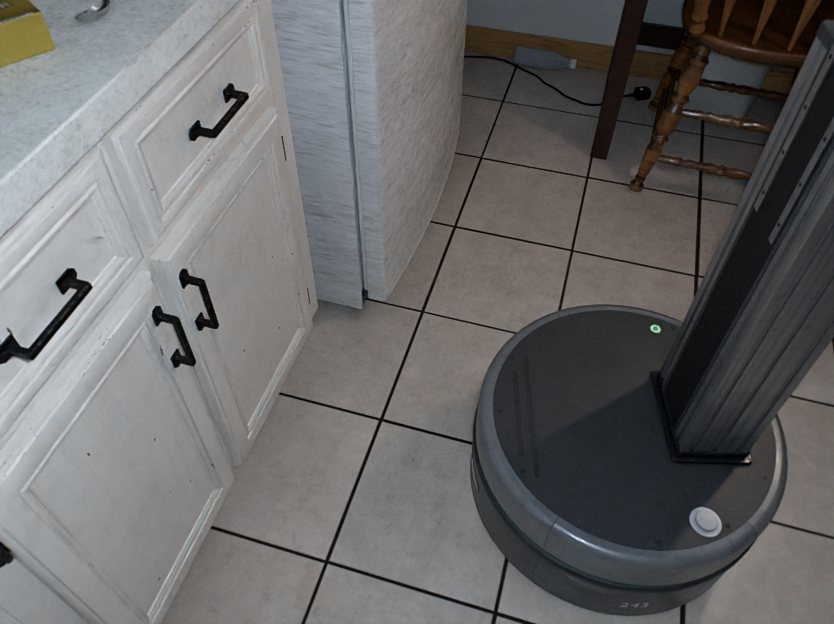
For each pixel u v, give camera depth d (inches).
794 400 59.62
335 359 62.11
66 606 33.82
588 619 47.68
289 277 51.34
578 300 66.99
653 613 46.57
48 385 29.03
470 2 93.18
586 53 93.11
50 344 27.60
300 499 53.30
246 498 53.32
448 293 67.46
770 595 48.82
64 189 26.48
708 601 48.52
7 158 22.98
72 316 28.54
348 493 53.65
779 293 32.61
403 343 63.36
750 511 42.14
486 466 45.95
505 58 96.59
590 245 72.03
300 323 55.56
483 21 94.60
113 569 36.39
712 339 39.36
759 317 33.99
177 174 34.03
